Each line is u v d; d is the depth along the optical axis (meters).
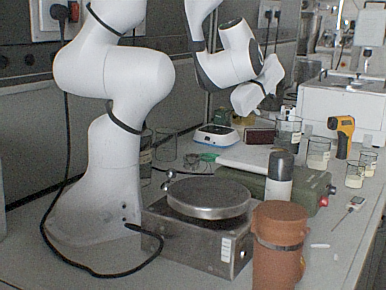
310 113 1.746
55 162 1.159
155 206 0.886
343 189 1.274
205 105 1.846
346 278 0.845
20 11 0.975
